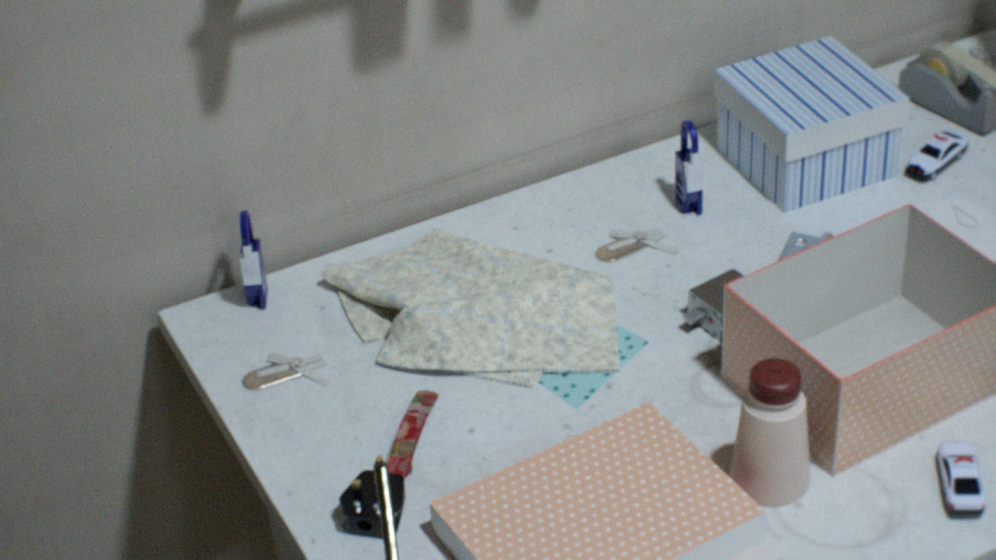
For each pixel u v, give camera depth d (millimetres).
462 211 1707
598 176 1742
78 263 1564
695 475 1364
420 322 1523
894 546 1335
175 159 1554
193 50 1506
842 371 1493
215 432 1738
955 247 1477
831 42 1742
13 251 1527
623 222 1679
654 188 1720
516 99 1694
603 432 1408
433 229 1658
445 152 1688
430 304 1528
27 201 1508
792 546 1341
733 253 1632
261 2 1512
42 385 1614
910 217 1515
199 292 1641
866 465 1405
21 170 1490
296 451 1454
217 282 1645
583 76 1717
